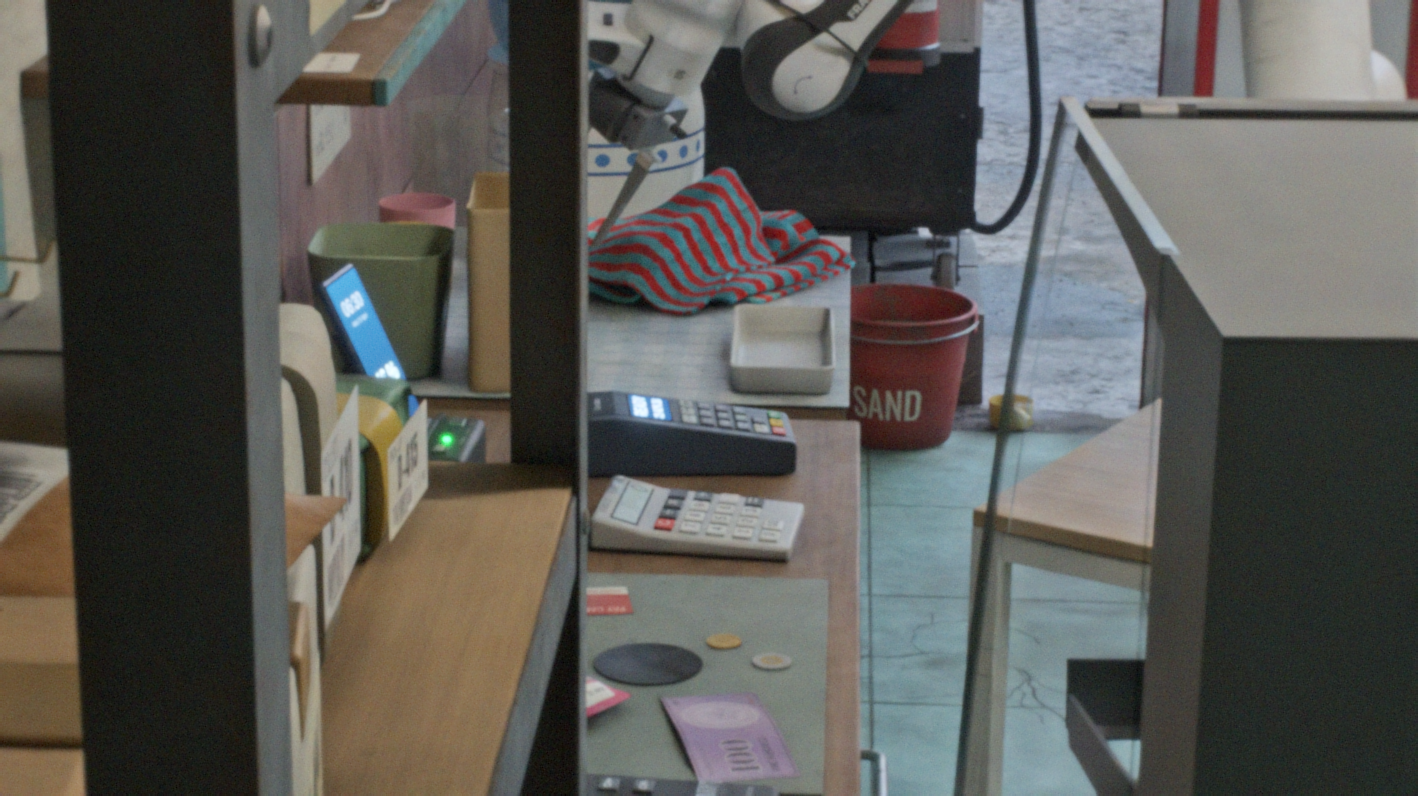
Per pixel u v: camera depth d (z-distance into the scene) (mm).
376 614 1140
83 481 554
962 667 4099
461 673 1086
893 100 5118
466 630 1126
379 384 1239
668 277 3005
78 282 543
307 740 923
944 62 5094
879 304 5145
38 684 705
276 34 577
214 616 561
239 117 534
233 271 541
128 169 536
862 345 4943
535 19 1261
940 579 4425
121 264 542
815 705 2025
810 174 5162
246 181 542
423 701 1061
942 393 4988
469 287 2678
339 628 1126
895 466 4927
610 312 2971
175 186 537
